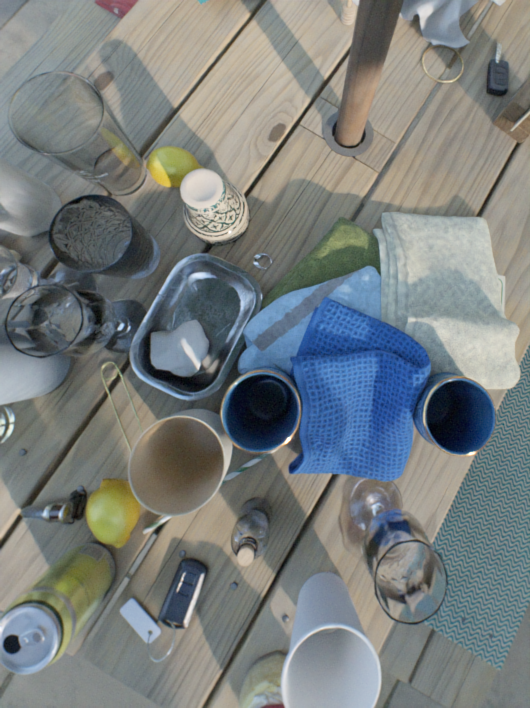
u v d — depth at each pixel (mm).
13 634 375
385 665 734
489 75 616
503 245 581
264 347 477
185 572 458
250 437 438
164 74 576
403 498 506
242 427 447
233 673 455
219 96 579
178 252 534
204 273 526
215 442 490
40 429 480
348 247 523
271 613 469
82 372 496
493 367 495
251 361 488
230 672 456
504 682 1142
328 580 462
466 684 741
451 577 770
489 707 1127
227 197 456
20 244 515
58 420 484
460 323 486
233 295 526
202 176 443
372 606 481
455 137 604
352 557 488
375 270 508
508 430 831
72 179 536
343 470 499
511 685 1142
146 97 567
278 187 563
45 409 484
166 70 577
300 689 387
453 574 772
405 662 738
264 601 485
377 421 479
